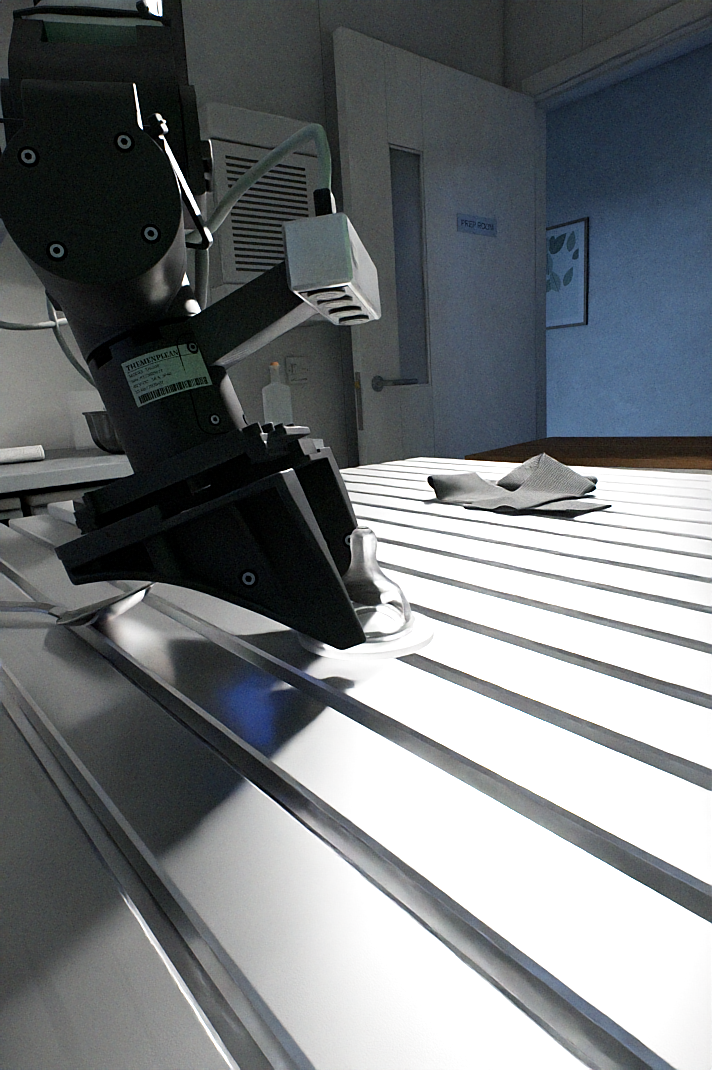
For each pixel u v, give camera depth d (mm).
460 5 2513
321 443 1621
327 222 253
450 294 2420
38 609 374
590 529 511
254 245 1966
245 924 153
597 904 152
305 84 2180
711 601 340
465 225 2424
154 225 228
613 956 139
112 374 293
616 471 791
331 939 147
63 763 243
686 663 272
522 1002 142
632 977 134
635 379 3768
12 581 515
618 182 3653
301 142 280
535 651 304
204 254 296
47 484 1267
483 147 2443
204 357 302
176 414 292
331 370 2378
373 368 2224
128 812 197
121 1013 133
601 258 3803
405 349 2331
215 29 1987
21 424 1811
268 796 202
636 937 143
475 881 161
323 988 135
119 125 226
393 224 2231
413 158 2254
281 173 1988
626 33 2278
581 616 337
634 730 224
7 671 310
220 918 155
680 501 594
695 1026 123
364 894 159
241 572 285
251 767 229
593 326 3912
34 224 221
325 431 2395
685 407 3578
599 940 143
